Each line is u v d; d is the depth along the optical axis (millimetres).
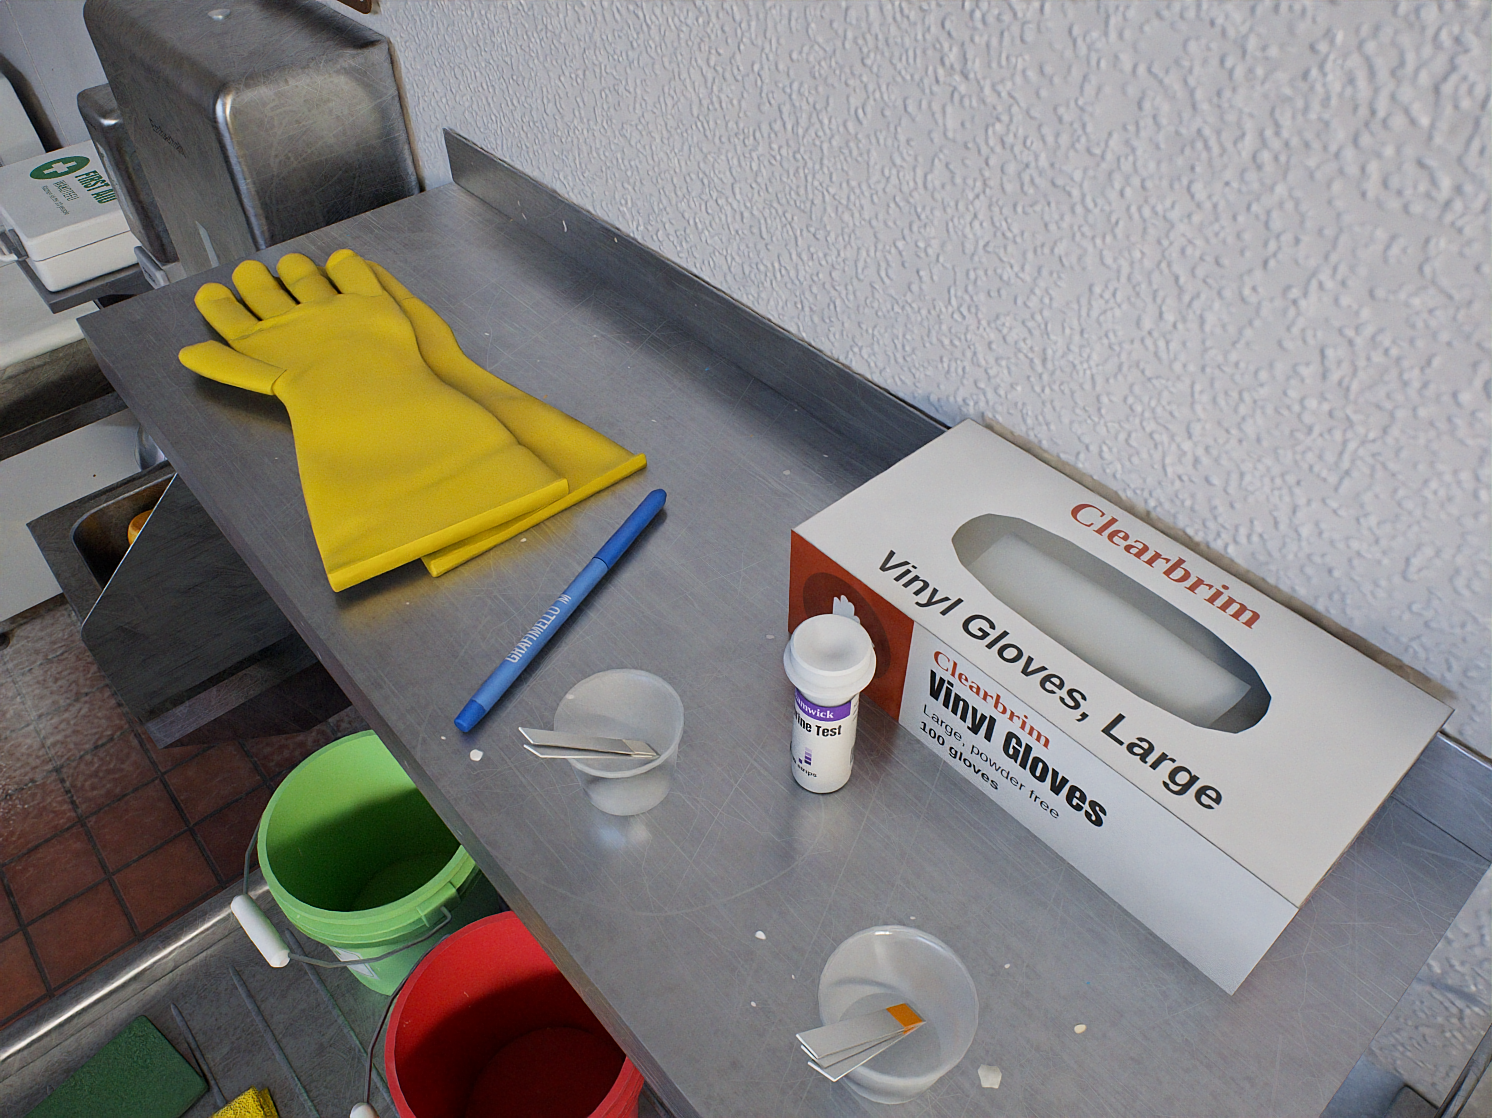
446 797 384
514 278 640
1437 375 304
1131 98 336
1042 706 339
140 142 855
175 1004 928
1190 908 325
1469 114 266
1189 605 369
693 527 484
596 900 355
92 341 598
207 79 672
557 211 642
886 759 394
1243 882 301
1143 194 349
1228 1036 321
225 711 1322
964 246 419
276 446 528
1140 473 406
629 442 527
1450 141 273
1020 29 354
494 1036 880
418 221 693
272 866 832
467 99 673
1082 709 338
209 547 1172
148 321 611
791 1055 319
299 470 495
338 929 807
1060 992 331
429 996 780
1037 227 388
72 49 1524
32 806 2103
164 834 2059
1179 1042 320
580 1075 883
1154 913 340
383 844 1001
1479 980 395
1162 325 368
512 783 388
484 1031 866
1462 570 326
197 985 941
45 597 2375
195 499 1129
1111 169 353
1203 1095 309
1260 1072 313
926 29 383
